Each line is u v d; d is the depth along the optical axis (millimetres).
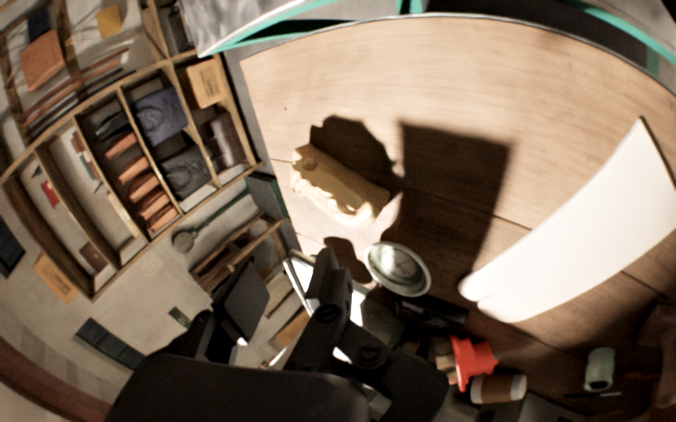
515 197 148
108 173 1316
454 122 150
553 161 108
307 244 458
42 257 773
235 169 2320
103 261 1262
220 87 1531
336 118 224
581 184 97
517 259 170
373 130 206
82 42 657
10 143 464
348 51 163
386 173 229
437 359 271
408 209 240
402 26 122
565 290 140
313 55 185
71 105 844
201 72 1349
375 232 300
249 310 121
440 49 118
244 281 123
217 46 211
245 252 2168
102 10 585
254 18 150
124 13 795
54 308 1038
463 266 232
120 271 1307
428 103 154
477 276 218
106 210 1386
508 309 208
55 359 932
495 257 194
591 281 112
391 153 210
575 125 81
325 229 378
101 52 843
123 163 1399
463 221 200
